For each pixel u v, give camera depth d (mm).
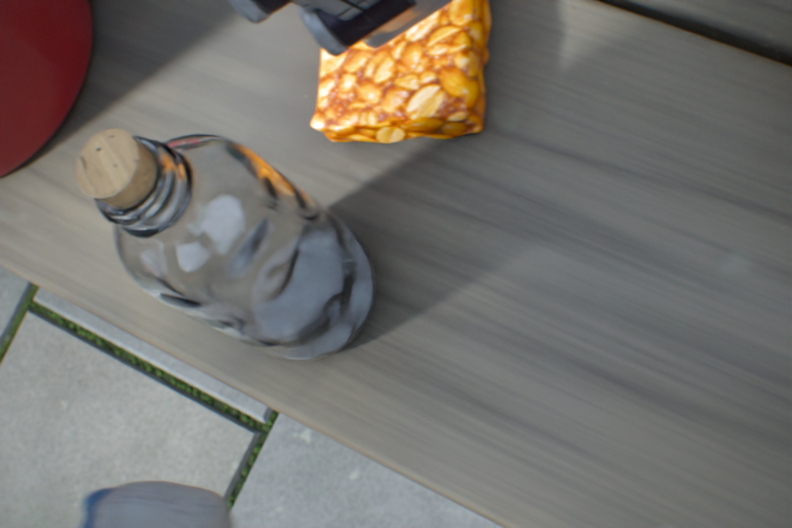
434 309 395
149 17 455
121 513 127
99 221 441
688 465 360
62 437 1440
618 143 389
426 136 405
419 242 402
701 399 363
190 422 1394
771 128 376
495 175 399
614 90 394
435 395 388
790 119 374
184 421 1397
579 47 401
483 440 380
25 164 457
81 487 1417
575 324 380
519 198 395
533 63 405
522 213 394
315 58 430
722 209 375
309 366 404
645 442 365
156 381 1419
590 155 391
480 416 382
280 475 1345
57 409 1451
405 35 402
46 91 441
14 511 1437
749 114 379
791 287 363
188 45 447
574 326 380
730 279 369
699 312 369
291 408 402
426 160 408
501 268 392
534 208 393
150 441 1404
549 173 394
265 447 1358
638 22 397
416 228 403
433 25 400
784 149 373
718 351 365
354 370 399
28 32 428
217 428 1382
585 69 399
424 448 385
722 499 355
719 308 368
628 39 396
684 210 378
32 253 447
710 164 379
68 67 447
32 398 1465
